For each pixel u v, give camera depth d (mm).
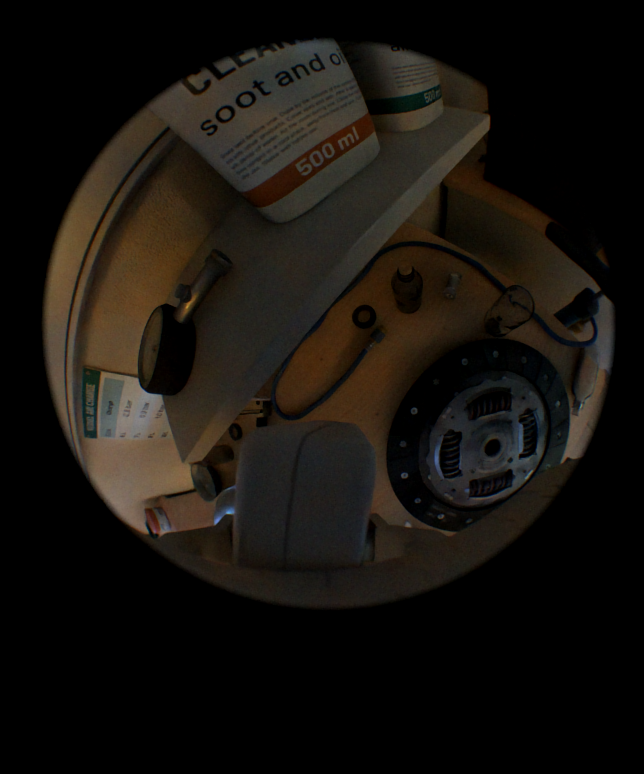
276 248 92
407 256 297
